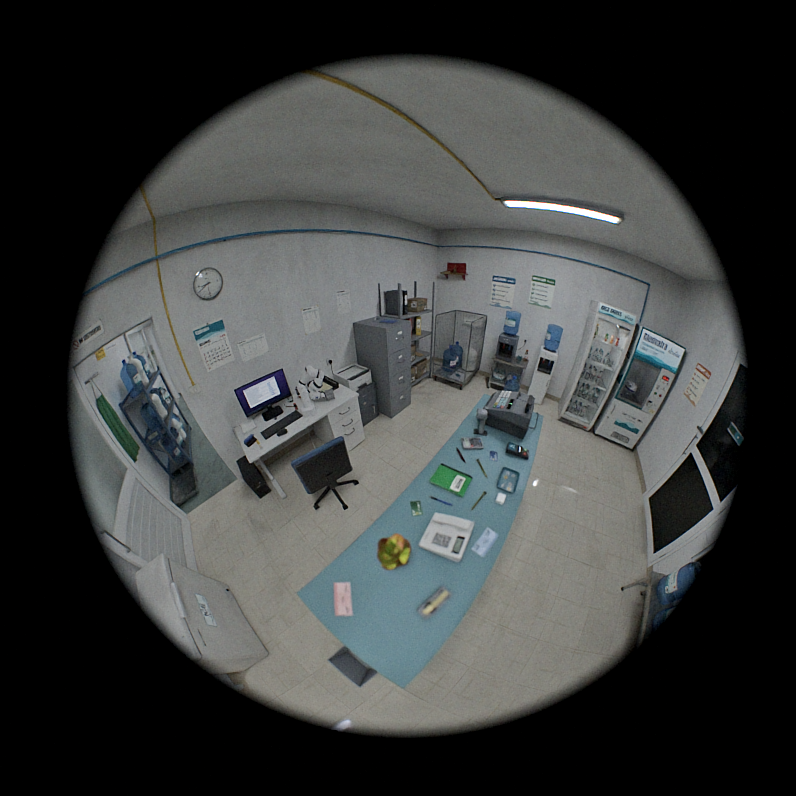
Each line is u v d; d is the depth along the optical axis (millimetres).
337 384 2253
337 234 1834
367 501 1863
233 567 1045
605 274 1827
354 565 697
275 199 1121
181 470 1675
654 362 1437
